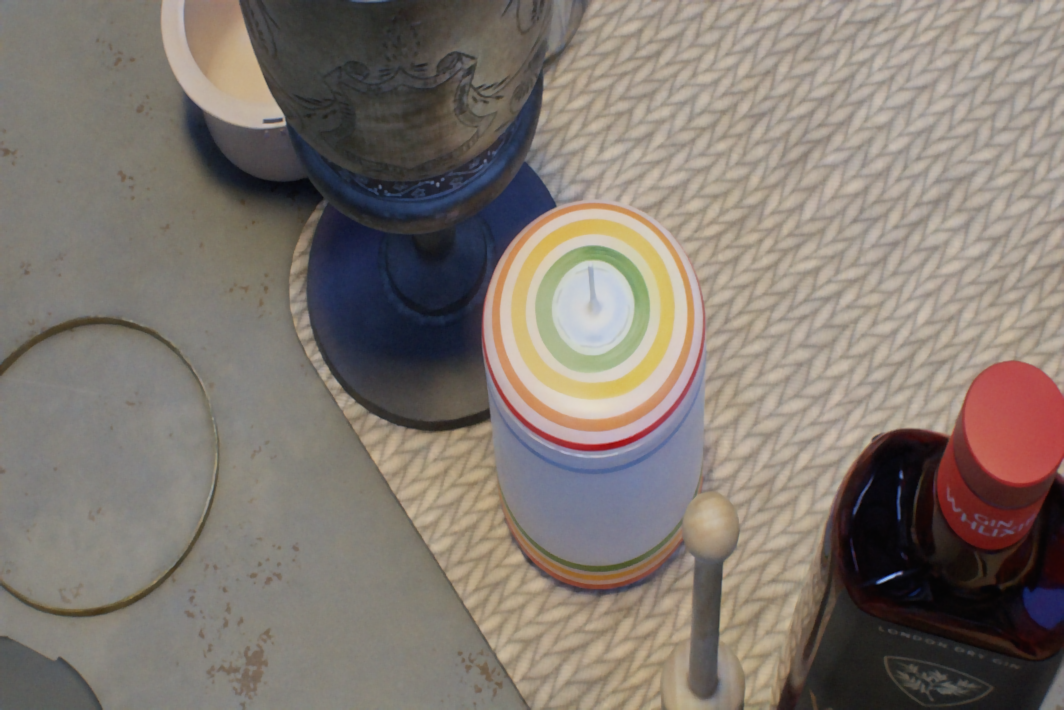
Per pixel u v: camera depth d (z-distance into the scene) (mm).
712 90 709
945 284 685
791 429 673
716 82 710
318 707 656
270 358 691
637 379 594
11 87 724
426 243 667
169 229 706
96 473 682
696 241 693
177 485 680
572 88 712
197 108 719
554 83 712
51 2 733
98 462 683
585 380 594
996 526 493
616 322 599
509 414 602
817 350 680
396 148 570
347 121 564
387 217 604
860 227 692
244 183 710
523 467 618
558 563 649
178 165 713
